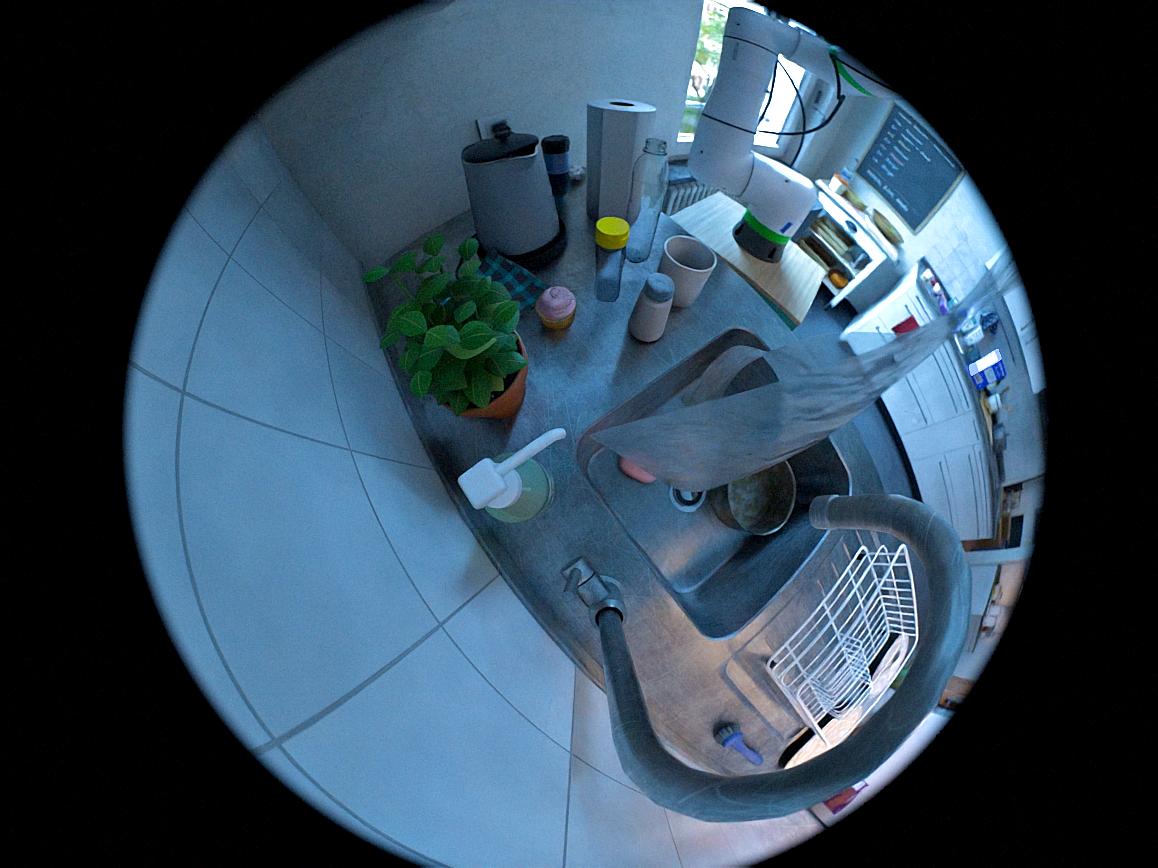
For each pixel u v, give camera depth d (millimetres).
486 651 167
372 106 138
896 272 928
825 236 1142
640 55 221
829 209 928
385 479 203
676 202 915
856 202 758
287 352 131
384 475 205
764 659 306
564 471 372
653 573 342
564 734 141
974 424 482
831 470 410
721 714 278
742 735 234
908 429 1099
